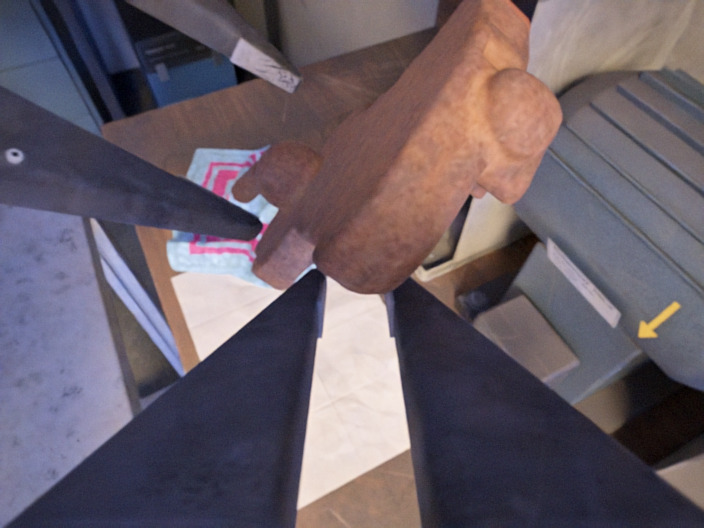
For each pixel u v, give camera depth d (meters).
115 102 1.594
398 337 0.112
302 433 0.087
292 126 0.731
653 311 0.313
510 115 0.105
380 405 0.491
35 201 0.119
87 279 0.576
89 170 0.120
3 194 0.116
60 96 1.487
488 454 0.068
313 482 0.451
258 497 0.062
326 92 0.776
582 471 0.064
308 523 0.433
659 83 0.327
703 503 0.439
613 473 0.064
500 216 0.529
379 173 0.112
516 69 0.107
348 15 1.224
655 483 0.062
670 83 0.339
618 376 0.447
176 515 0.058
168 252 0.566
